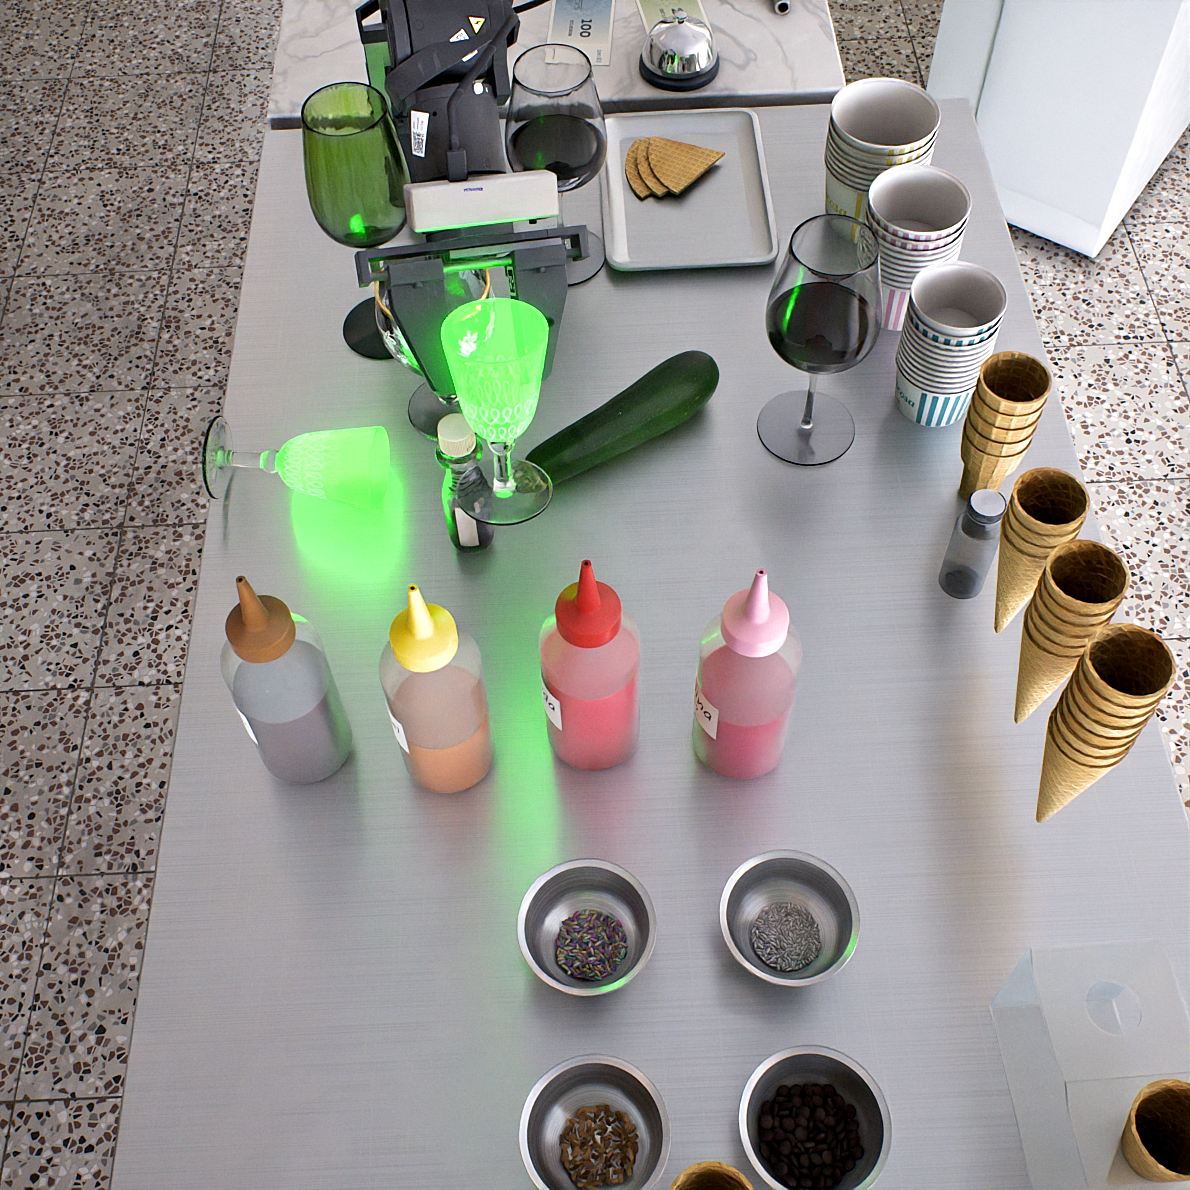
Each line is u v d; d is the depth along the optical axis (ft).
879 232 3.746
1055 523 3.018
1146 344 7.931
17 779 6.583
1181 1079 2.816
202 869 3.130
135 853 6.354
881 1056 2.858
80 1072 5.809
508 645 3.438
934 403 3.697
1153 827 3.121
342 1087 2.853
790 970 2.948
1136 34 7.040
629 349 3.985
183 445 7.714
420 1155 2.775
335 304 4.122
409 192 2.651
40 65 9.711
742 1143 2.641
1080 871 3.068
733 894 2.954
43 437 7.777
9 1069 5.824
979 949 2.977
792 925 3.006
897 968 2.959
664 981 2.957
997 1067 2.839
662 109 4.667
